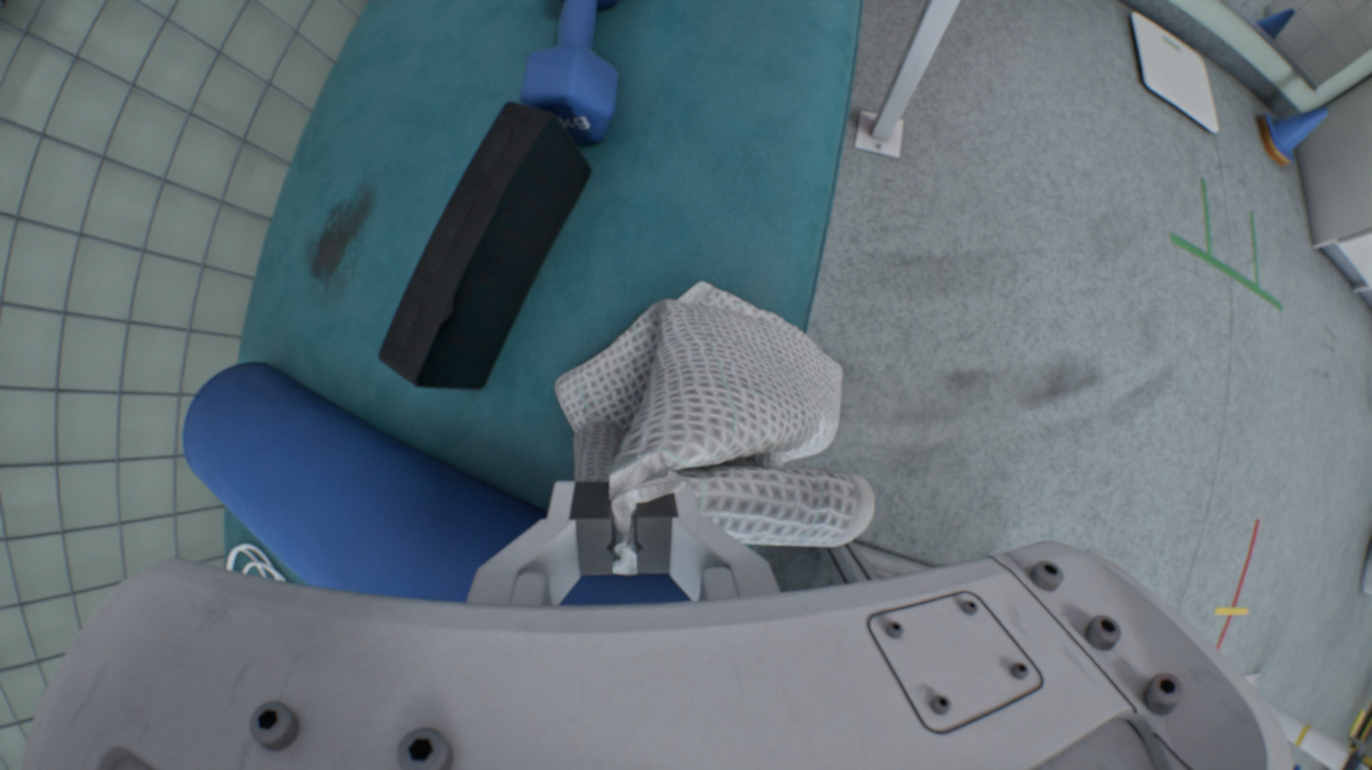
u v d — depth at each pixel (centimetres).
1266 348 56.4
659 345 20.0
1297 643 43.4
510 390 29.3
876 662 5.1
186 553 46.0
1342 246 38.7
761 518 13.2
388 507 23.4
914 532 70.5
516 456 29.0
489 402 29.6
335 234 32.9
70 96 16.1
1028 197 69.9
